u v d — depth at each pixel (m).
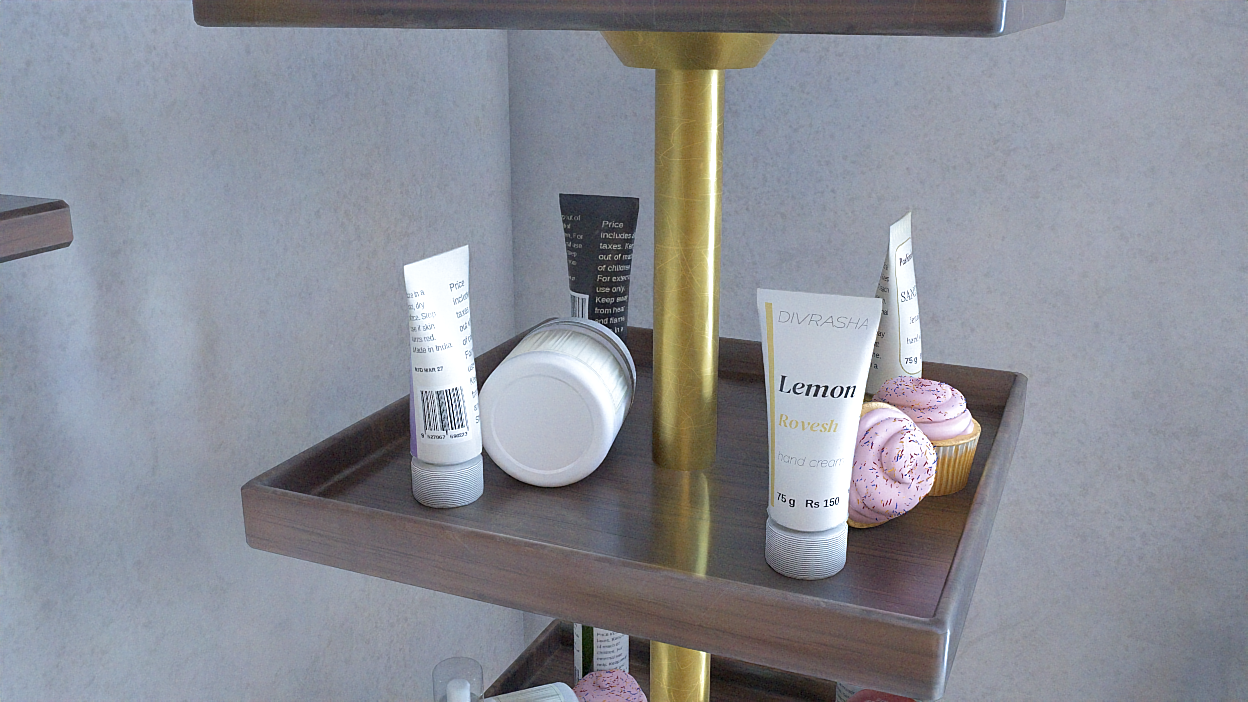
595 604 0.497
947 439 0.598
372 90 0.944
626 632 0.495
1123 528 1.025
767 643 0.468
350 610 1.001
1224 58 0.896
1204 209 0.931
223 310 0.814
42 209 0.468
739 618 0.471
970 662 1.117
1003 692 1.112
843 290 1.069
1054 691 1.091
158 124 0.739
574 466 0.606
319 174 0.895
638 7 0.419
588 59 1.108
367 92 0.938
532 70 1.134
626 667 0.829
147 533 0.771
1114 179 0.952
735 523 0.575
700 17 0.411
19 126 0.644
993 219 0.999
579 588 0.498
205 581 0.828
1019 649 1.094
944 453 0.596
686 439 0.633
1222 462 0.977
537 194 1.168
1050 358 1.011
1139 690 1.058
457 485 0.588
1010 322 1.017
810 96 1.034
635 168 1.119
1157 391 0.983
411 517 0.530
